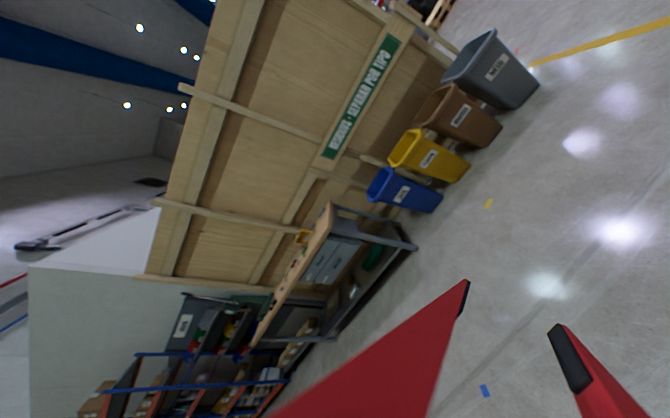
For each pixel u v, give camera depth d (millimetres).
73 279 2231
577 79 1411
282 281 2433
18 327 4137
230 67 1607
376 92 1805
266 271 2770
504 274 1227
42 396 3049
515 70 1552
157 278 2370
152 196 9417
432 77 1983
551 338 89
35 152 7670
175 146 13154
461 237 1642
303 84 1797
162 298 2603
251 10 1474
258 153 2004
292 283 1870
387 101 2008
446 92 1689
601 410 56
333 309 2564
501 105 1801
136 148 11735
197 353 2696
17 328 4120
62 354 2725
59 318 2440
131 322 2694
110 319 2600
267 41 1607
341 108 1812
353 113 1852
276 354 3503
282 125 1828
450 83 1599
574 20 1682
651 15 1195
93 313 2503
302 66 1732
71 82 7620
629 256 840
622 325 775
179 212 2133
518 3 2619
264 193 2219
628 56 1199
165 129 12600
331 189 2359
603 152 1084
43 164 8081
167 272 2413
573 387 65
